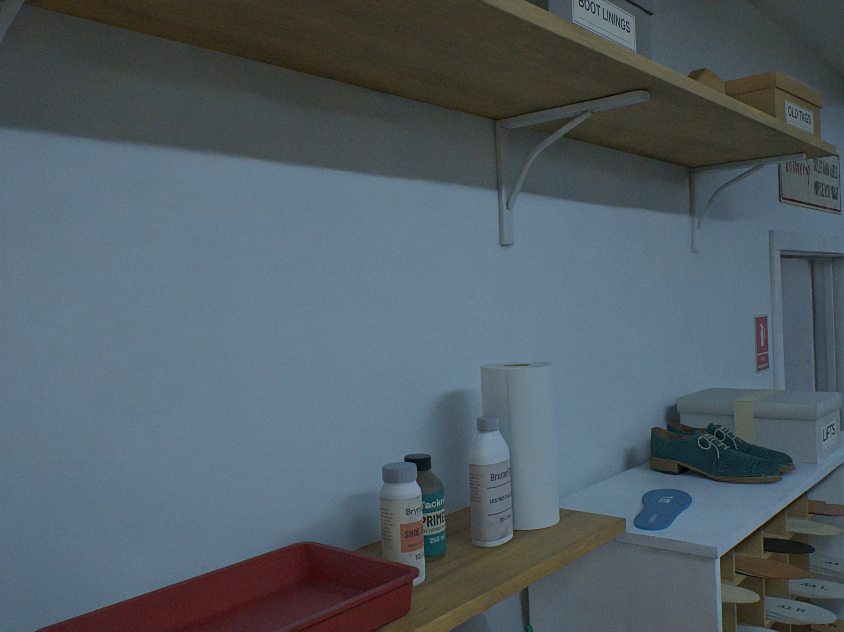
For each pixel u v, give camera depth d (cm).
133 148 83.1
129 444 82.0
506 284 135.1
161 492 84.7
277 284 97.3
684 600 117.3
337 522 104.1
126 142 82.5
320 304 102.7
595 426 157.9
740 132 154.1
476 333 128.3
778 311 245.7
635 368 172.1
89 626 74.9
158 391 84.7
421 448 117.3
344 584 90.2
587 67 104.5
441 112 122.6
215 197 90.7
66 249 77.5
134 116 83.3
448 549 104.2
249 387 93.8
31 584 74.2
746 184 229.9
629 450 169.0
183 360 87.1
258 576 89.4
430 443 118.9
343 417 105.3
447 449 121.9
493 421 105.4
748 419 169.3
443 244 122.3
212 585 85.0
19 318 73.9
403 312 114.9
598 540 108.6
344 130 106.6
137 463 82.7
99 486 79.5
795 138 163.2
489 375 112.9
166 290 85.7
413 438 116.0
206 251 89.7
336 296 104.8
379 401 110.7
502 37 90.8
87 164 79.3
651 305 179.0
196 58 89.2
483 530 103.9
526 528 111.1
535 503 111.1
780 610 163.2
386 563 86.2
